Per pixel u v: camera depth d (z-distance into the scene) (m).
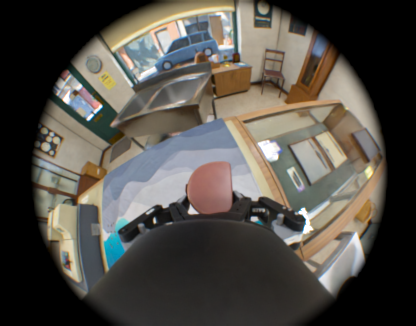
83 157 1.460
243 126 0.387
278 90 1.748
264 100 1.669
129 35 0.582
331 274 0.160
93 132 1.556
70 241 0.201
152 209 0.095
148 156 0.423
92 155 1.724
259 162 0.326
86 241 0.255
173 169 0.373
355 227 0.619
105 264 0.278
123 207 0.360
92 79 0.770
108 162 1.930
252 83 1.882
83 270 0.173
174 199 0.332
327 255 0.661
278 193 0.281
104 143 1.941
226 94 1.775
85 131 1.395
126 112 1.007
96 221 0.351
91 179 1.374
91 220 0.325
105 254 0.296
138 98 1.096
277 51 1.038
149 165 0.403
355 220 0.652
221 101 1.827
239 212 0.069
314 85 0.850
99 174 1.598
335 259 0.182
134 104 1.089
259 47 1.122
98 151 1.929
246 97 1.770
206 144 0.384
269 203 0.086
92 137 1.616
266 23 0.678
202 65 0.788
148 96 1.095
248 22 0.704
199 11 0.559
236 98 1.799
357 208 0.177
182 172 0.361
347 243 0.184
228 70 1.318
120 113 0.954
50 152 0.687
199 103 0.650
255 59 1.358
